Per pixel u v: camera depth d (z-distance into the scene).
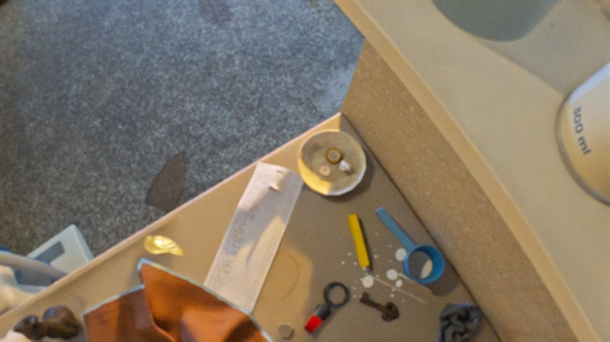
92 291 0.552
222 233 0.582
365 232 0.587
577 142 0.155
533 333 0.453
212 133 1.582
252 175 0.607
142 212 1.489
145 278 0.547
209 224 0.585
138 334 0.536
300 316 0.552
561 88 0.178
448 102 0.173
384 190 0.605
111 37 1.700
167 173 1.533
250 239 0.580
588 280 0.151
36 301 0.542
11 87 1.626
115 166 1.536
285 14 1.745
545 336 0.429
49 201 1.489
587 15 0.192
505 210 0.169
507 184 0.163
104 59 1.668
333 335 0.545
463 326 0.531
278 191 0.592
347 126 0.632
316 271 0.570
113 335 0.527
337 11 1.757
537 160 0.167
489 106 0.173
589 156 0.150
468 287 0.568
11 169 1.520
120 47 1.686
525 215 0.160
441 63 0.179
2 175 1.512
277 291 0.561
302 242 0.581
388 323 0.551
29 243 1.438
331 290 0.563
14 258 0.856
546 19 0.189
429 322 0.551
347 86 1.651
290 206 0.595
